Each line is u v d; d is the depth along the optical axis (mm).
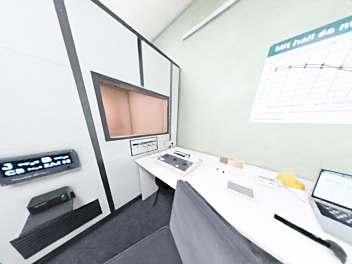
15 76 381
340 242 296
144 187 1022
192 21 896
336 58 476
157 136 1063
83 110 554
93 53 534
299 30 530
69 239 647
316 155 582
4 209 431
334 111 510
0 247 445
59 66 456
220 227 228
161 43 1197
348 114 486
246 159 839
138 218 859
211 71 878
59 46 444
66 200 523
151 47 780
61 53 452
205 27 835
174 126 1261
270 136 702
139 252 403
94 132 618
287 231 323
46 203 468
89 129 595
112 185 793
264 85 665
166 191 1200
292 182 588
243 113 783
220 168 758
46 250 571
